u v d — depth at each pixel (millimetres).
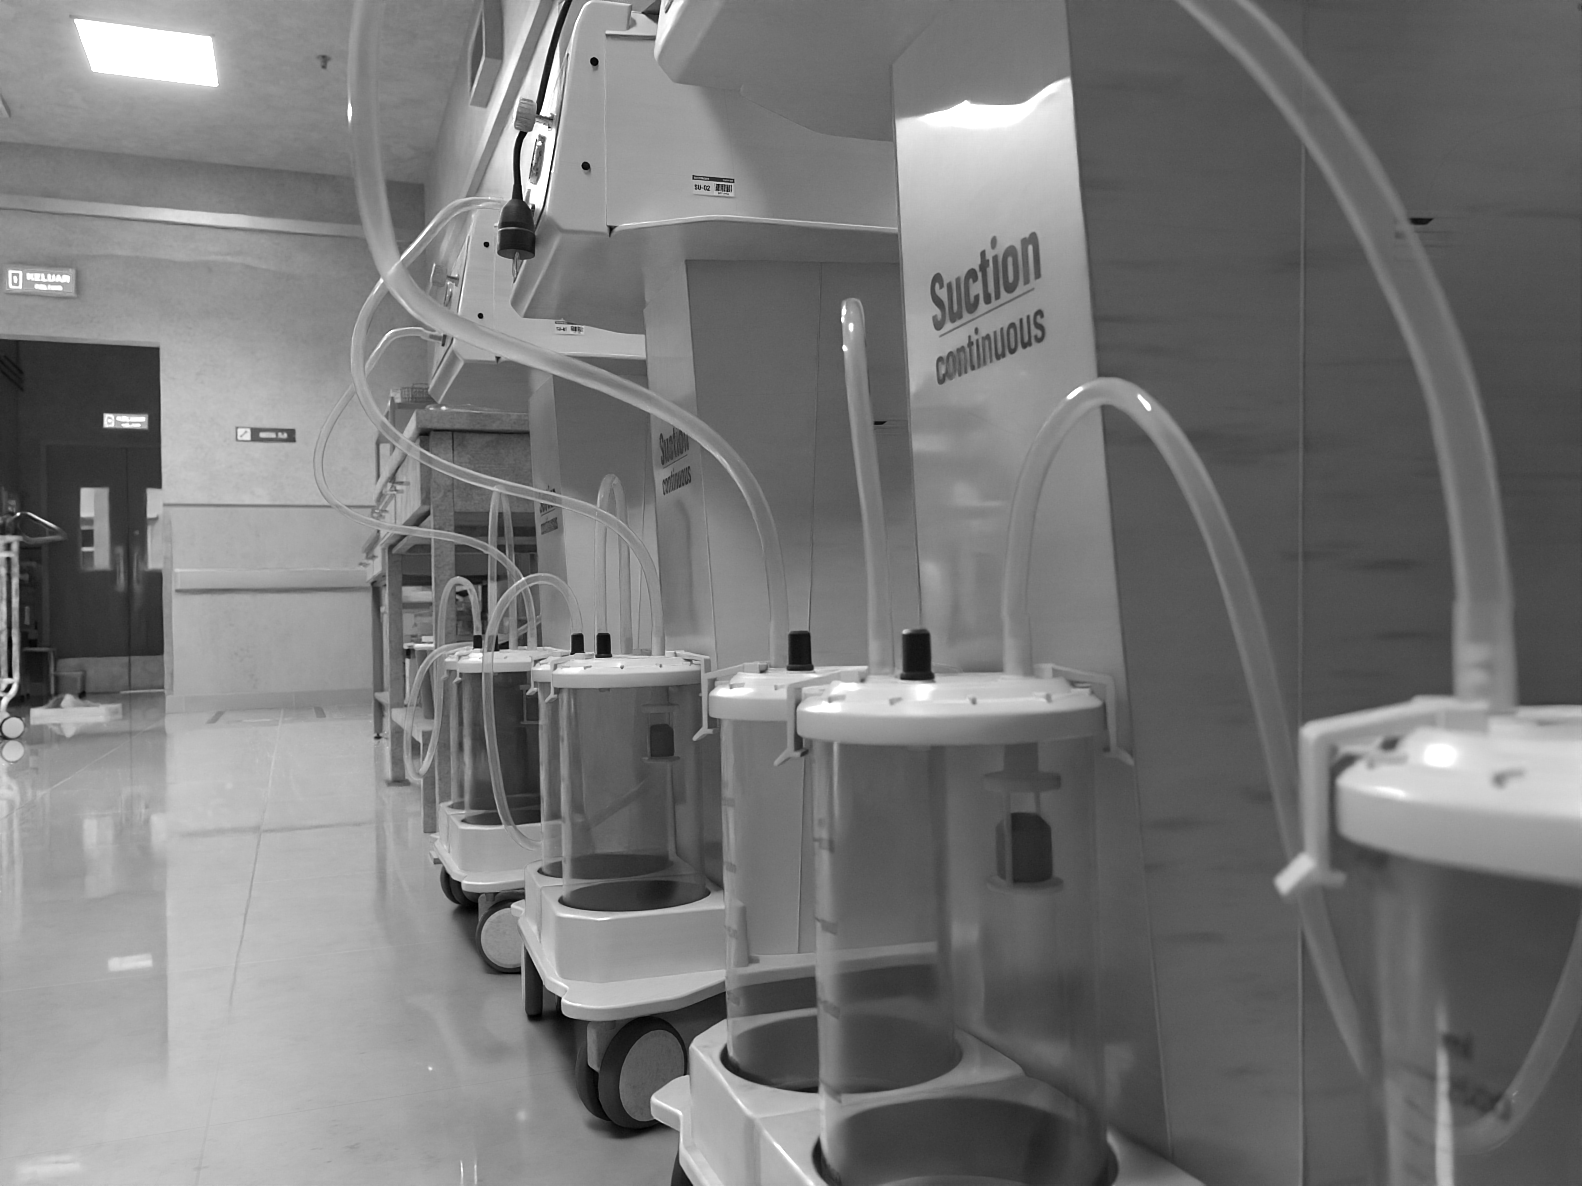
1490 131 663
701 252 1220
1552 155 669
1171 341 630
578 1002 1075
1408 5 661
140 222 7631
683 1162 764
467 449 2464
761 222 1140
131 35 6114
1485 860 261
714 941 1163
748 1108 679
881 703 565
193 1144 1102
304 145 7538
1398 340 646
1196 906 615
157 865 2468
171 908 2069
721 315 1245
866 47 796
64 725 6751
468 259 1685
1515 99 667
